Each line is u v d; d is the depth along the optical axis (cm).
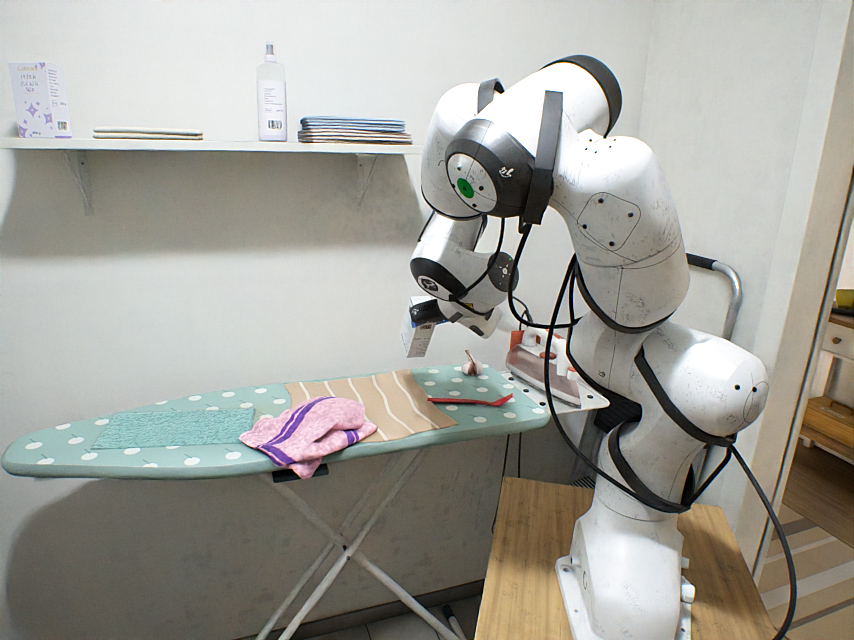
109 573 144.4
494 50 139.0
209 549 152.2
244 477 149.6
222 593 157.6
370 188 138.6
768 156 122.5
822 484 259.1
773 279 122.1
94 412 131.6
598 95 57.6
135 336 129.8
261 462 106.0
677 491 70.3
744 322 131.8
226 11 117.0
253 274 135.0
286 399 131.5
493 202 56.1
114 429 114.5
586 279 61.7
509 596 76.5
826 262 119.5
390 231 143.6
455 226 94.8
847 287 273.3
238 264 133.1
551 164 53.1
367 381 142.8
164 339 132.3
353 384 140.8
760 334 126.2
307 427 112.1
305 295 140.9
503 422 123.7
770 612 184.1
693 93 140.4
